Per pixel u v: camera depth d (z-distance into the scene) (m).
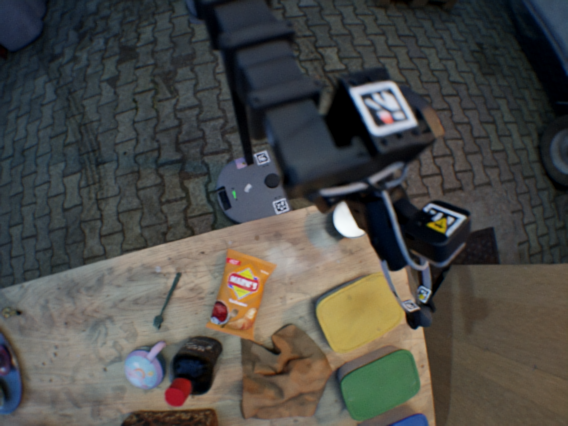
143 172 1.419
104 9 1.585
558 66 1.587
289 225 0.611
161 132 1.447
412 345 0.580
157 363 0.518
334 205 0.203
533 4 1.055
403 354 0.512
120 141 1.442
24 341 0.571
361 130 0.137
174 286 0.592
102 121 1.459
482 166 1.439
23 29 1.390
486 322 0.814
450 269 1.274
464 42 1.561
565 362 0.432
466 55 1.543
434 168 1.431
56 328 0.578
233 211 1.231
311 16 1.553
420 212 0.224
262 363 0.540
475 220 1.399
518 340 0.628
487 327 0.794
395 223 0.217
